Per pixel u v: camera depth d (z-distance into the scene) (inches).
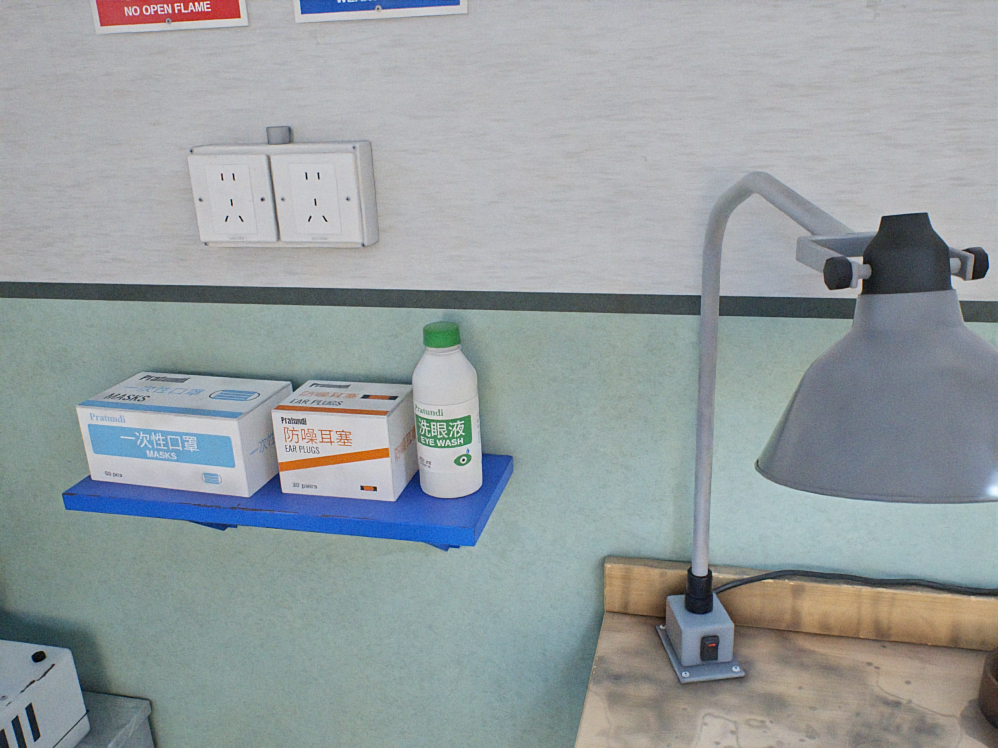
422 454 34.02
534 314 35.37
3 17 36.45
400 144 34.32
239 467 34.66
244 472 34.68
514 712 42.43
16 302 41.16
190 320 39.26
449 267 35.56
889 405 16.80
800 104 30.51
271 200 34.51
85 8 35.47
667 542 37.42
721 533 36.69
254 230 35.03
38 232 39.59
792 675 33.91
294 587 43.01
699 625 33.85
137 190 37.70
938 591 34.58
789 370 33.71
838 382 17.69
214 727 47.59
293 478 34.94
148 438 35.50
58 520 45.17
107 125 37.00
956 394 16.52
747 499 35.90
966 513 33.97
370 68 33.59
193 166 34.73
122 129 36.90
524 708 42.21
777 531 36.07
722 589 35.99
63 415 42.78
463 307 35.98
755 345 33.70
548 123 32.73
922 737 30.64
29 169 38.60
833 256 18.75
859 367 17.51
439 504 33.83
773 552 36.42
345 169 33.30
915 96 29.60
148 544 44.29
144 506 35.31
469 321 36.13
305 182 33.84
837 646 35.41
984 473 15.94
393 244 35.79
